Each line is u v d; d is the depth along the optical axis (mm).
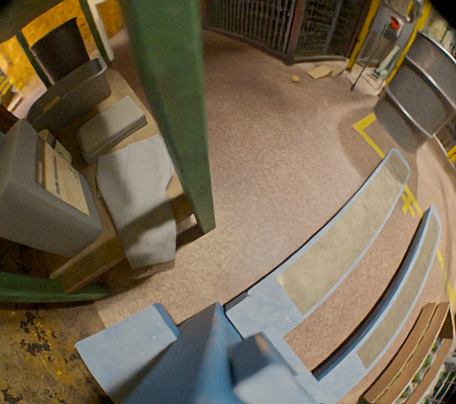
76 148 429
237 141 686
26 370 101
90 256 321
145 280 513
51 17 580
